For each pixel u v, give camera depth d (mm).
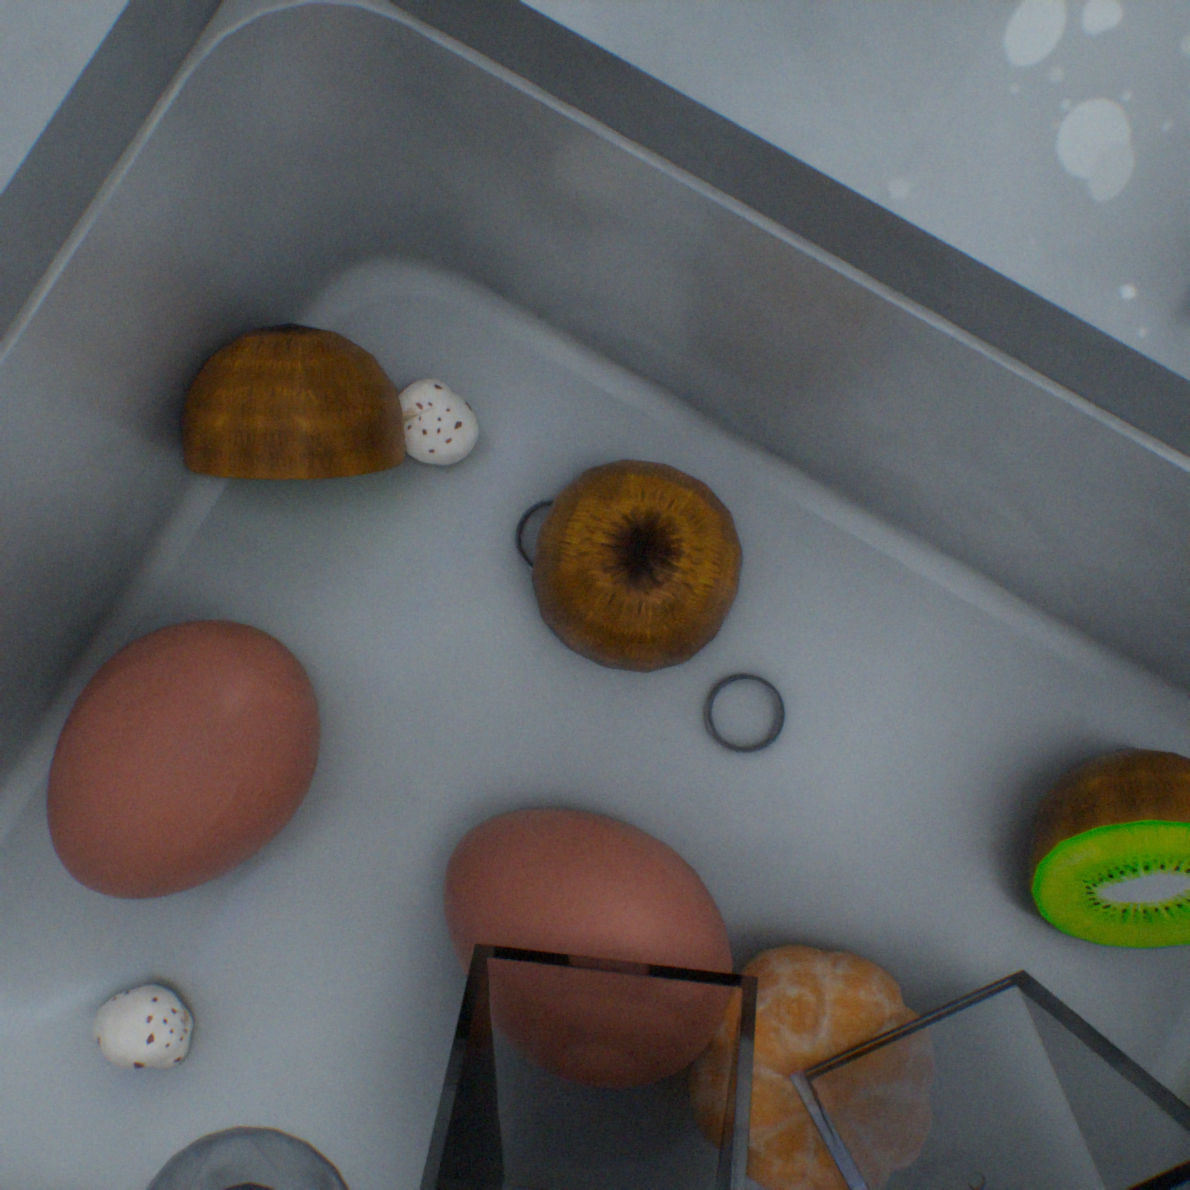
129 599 399
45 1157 384
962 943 392
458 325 412
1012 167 269
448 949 391
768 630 402
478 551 404
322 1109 386
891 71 271
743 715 399
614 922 334
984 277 271
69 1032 388
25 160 268
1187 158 269
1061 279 266
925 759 398
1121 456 303
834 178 268
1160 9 272
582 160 315
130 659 349
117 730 339
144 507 385
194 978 390
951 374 311
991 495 353
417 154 356
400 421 377
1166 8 272
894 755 398
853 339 321
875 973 359
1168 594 349
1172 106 270
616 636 373
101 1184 384
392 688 399
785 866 394
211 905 392
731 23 272
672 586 367
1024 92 270
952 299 287
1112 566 352
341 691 399
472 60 303
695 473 407
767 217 299
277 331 365
